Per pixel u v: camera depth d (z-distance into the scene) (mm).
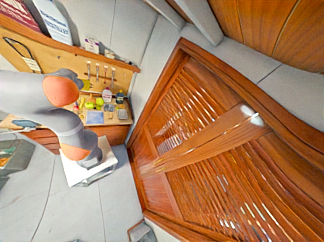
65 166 635
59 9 491
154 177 1037
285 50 174
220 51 343
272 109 226
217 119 443
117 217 1067
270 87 232
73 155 442
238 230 349
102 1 524
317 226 222
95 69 872
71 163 670
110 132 1194
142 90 1014
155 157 976
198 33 416
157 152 950
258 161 312
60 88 255
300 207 230
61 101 270
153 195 1085
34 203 794
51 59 640
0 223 703
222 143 425
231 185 393
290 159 238
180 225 676
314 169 210
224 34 309
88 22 576
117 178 1379
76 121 387
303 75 184
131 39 795
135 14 645
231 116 389
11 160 765
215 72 362
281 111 210
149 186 1168
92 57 662
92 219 931
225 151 416
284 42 162
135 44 846
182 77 622
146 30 776
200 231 515
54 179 959
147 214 1113
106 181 1272
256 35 196
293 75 194
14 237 695
